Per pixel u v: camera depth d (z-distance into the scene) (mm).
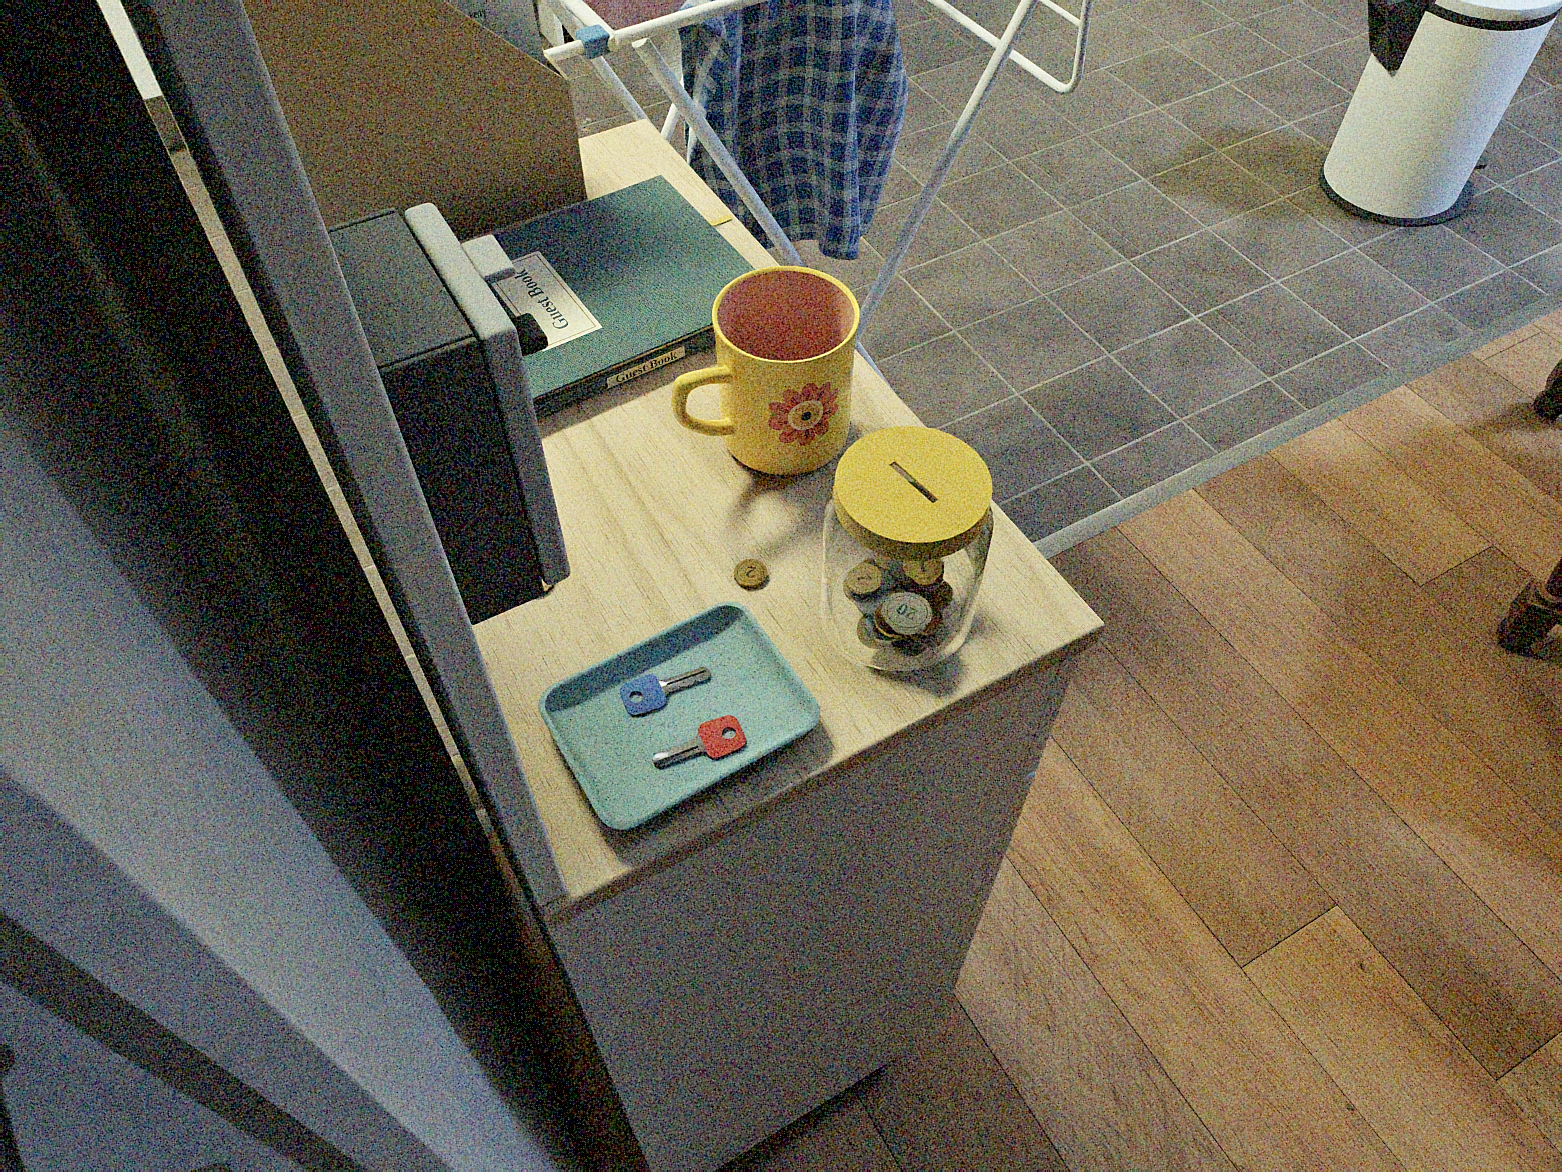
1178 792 1554
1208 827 1523
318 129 775
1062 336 2103
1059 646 662
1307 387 2021
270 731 430
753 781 611
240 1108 368
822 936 834
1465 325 2117
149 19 261
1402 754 1588
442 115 811
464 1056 586
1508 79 2063
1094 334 2106
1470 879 1480
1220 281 2194
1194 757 1586
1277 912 1454
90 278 515
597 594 685
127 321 583
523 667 654
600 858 585
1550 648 1692
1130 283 2192
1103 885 1476
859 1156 1287
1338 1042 1360
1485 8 1961
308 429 1966
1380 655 1685
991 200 2350
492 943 1433
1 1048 278
